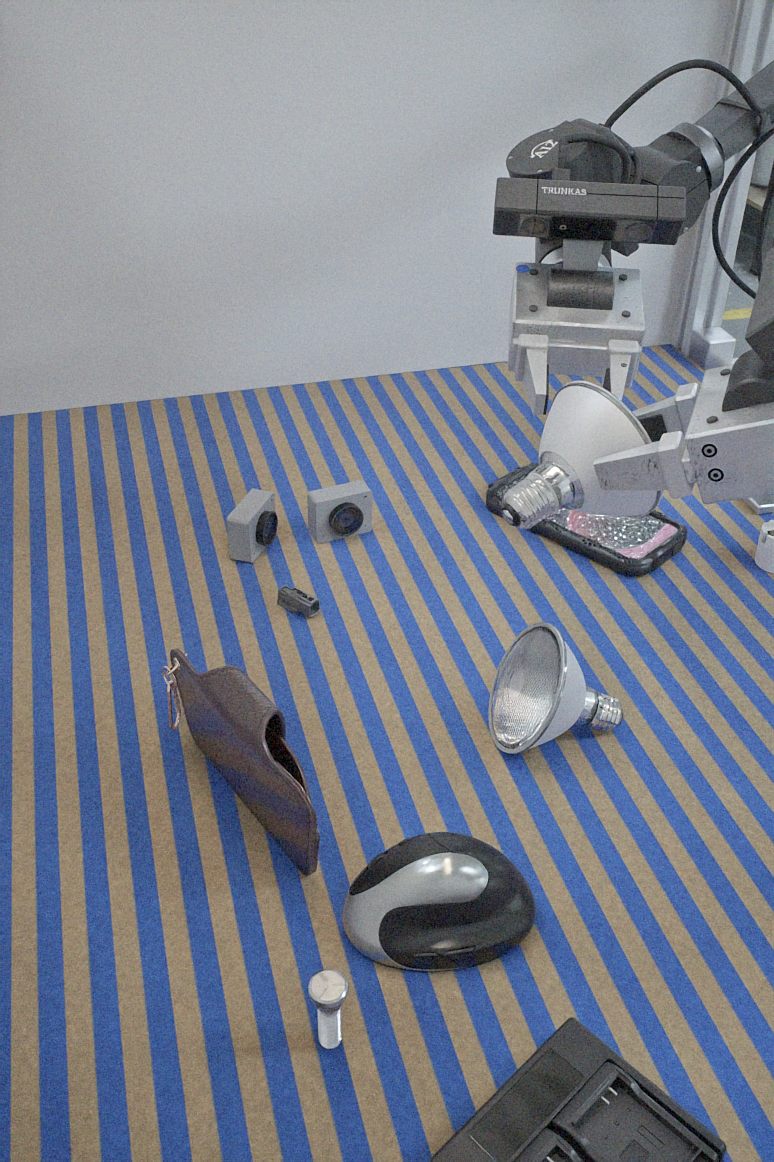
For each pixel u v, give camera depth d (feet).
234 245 3.692
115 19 3.213
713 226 2.990
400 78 3.526
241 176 3.568
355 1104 1.841
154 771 2.455
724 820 2.363
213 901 2.171
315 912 2.154
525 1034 1.950
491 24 3.507
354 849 2.283
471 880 2.014
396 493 3.437
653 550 3.093
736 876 2.241
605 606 2.977
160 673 2.725
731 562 3.156
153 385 3.902
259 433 3.741
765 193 12.191
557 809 2.381
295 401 3.939
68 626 2.871
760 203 11.891
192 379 3.929
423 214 3.809
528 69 3.620
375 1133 1.802
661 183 2.580
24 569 3.075
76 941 2.092
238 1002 1.992
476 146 3.721
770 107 2.624
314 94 3.483
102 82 3.299
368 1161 1.765
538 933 2.122
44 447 3.640
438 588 3.032
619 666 2.773
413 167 3.704
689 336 4.250
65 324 3.690
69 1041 1.926
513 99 3.664
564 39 3.596
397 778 2.448
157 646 2.810
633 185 2.344
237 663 2.760
